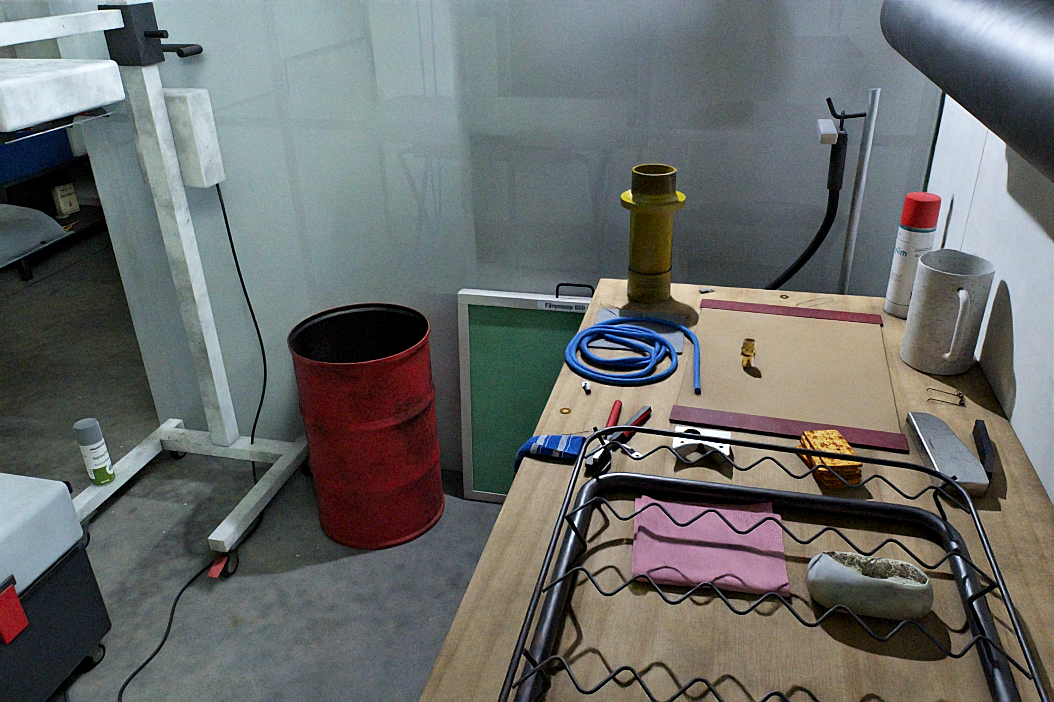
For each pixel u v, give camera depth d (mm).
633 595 950
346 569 2245
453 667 862
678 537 1032
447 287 2340
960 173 1658
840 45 1826
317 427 2168
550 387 2314
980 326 1373
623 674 849
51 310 3883
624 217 2123
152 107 2082
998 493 1105
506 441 2409
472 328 2306
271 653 1986
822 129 1711
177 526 2426
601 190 2109
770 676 843
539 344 2275
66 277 4264
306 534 2381
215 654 1987
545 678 762
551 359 2283
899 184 1933
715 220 2069
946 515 1066
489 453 2437
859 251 2022
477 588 965
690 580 955
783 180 1987
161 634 2048
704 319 1610
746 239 2077
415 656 1969
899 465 1018
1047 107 621
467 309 2283
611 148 2055
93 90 1536
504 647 884
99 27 1901
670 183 1591
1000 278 1366
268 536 2377
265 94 2196
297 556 2297
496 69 2026
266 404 2686
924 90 1832
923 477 1141
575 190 2123
